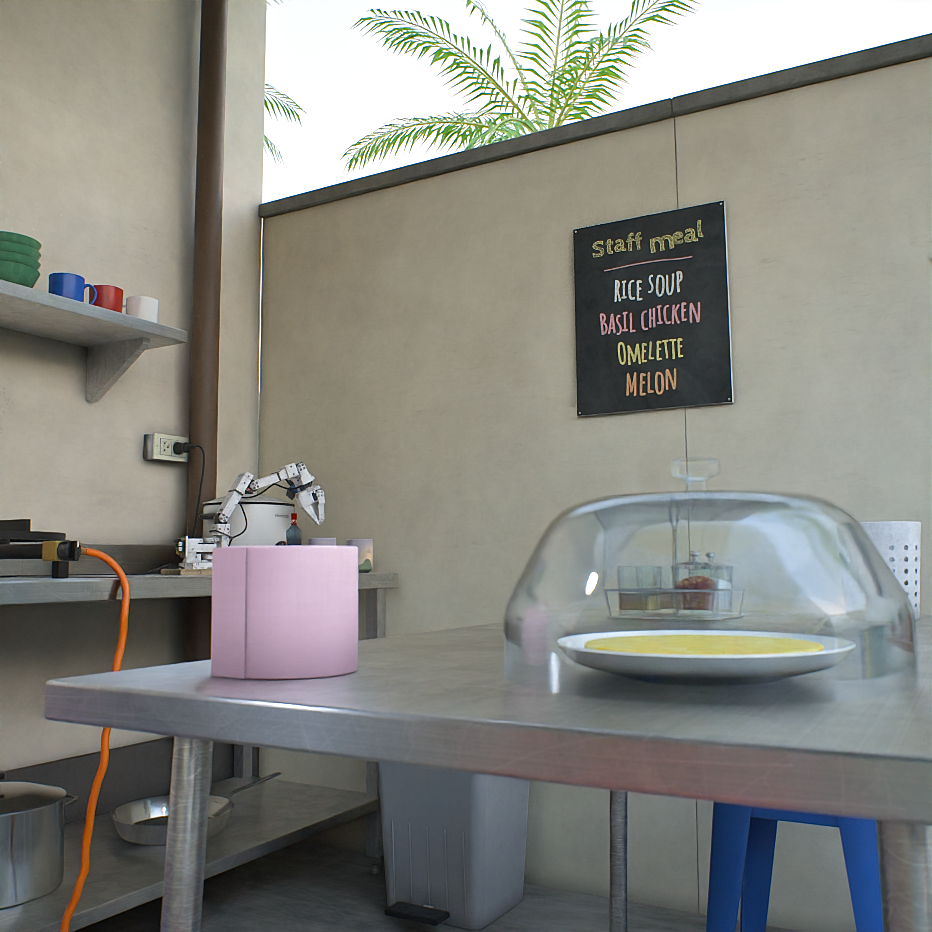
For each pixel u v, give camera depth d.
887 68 2.081
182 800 0.695
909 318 2.018
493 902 2.095
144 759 2.444
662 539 2.255
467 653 0.875
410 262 2.696
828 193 2.125
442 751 0.514
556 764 0.480
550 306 2.458
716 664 0.592
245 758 2.695
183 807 0.694
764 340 2.171
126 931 2.050
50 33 2.331
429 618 2.564
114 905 1.704
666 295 2.288
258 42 3.034
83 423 2.362
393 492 2.659
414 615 2.589
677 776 0.448
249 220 2.952
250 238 2.952
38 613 2.218
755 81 2.211
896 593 1.242
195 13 2.787
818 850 2.019
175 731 0.616
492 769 0.498
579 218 2.437
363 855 2.594
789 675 0.613
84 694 0.664
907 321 2.019
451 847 2.079
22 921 1.595
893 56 2.058
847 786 0.410
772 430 2.145
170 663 2.568
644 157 2.360
